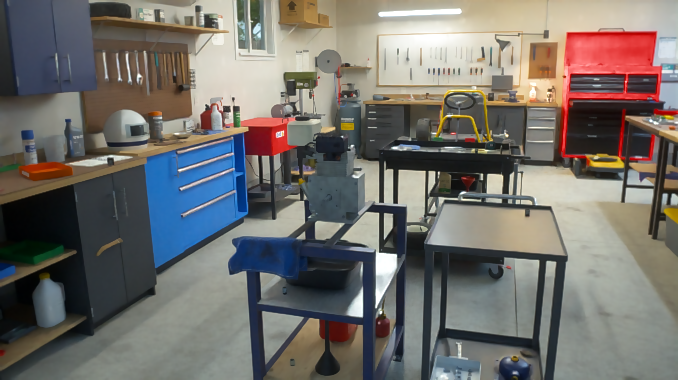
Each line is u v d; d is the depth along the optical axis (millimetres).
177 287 3355
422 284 3352
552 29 7188
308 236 2525
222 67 4912
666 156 3951
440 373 2107
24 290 2818
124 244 2918
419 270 3586
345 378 2032
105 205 2756
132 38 3681
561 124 7193
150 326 2836
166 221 3533
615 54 6974
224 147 4280
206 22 4294
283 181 6486
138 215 3024
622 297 3085
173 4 4117
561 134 7136
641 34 6778
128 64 3562
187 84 4229
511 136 7085
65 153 3137
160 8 3962
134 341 2675
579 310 2937
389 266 2299
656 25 6768
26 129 2874
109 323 2869
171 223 3590
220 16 4812
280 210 5173
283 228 4585
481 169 3261
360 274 2215
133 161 2931
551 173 6756
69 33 2786
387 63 7993
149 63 3845
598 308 2954
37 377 2341
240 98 5290
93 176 2638
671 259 3671
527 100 7504
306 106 7092
